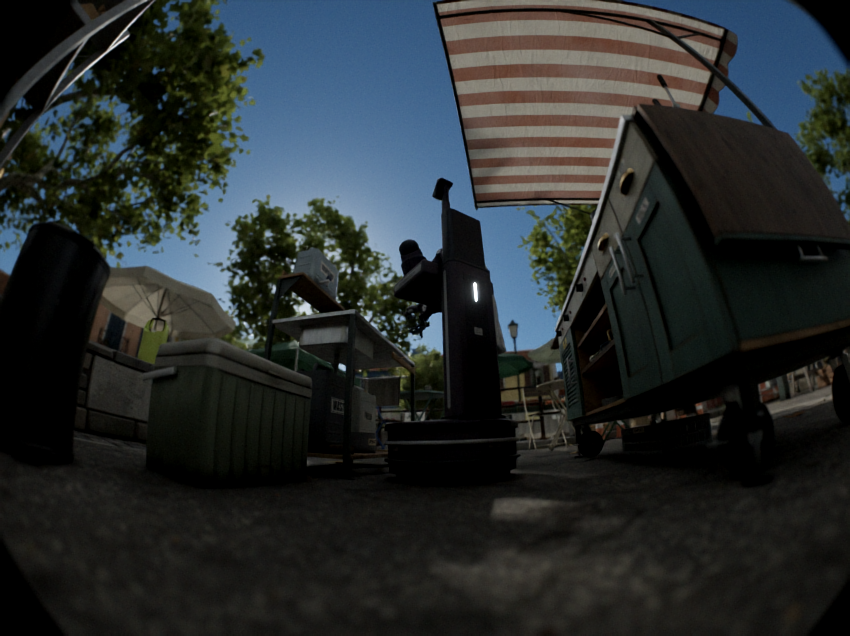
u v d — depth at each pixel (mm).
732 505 288
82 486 274
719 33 804
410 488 1021
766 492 267
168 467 631
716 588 128
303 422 1110
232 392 779
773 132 471
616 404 1087
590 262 1233
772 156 446
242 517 444
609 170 827
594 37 1177
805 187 394
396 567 316
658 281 688
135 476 499
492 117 1876
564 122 1816
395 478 1325
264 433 887
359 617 189
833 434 316
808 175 400
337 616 186
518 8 1101
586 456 1730
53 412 320
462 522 542
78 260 412
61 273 365
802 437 450
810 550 86
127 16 347
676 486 521
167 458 641
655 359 725
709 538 225
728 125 506
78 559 101
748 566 131
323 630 160
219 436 699
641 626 126
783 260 413
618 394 1539
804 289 378
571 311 1679
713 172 466
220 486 660
